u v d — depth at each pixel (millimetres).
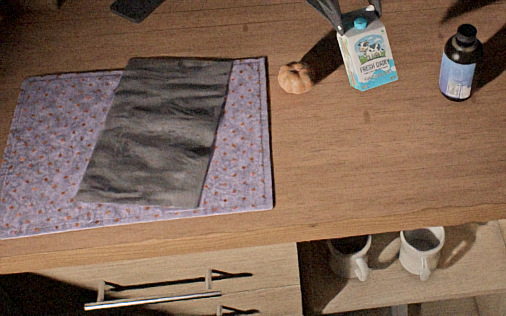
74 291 1071
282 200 1006
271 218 986
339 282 1344
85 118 1102
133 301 1034
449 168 1047
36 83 1151
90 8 1280
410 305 1680
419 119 1111
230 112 1113
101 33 1236
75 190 1011
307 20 1264
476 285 1343
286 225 978
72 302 1096
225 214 989
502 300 1457
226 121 1101
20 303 1077
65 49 1208
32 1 1253
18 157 1049
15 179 1023
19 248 950
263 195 1009
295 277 1130
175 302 1140
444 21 1266
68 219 979
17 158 1048
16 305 1081
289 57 1201
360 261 1288
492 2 1303
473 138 1086
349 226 996
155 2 1277
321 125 1100
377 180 1031
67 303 1096
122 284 1074
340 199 1008
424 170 1044
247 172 1036
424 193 1017
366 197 1011
